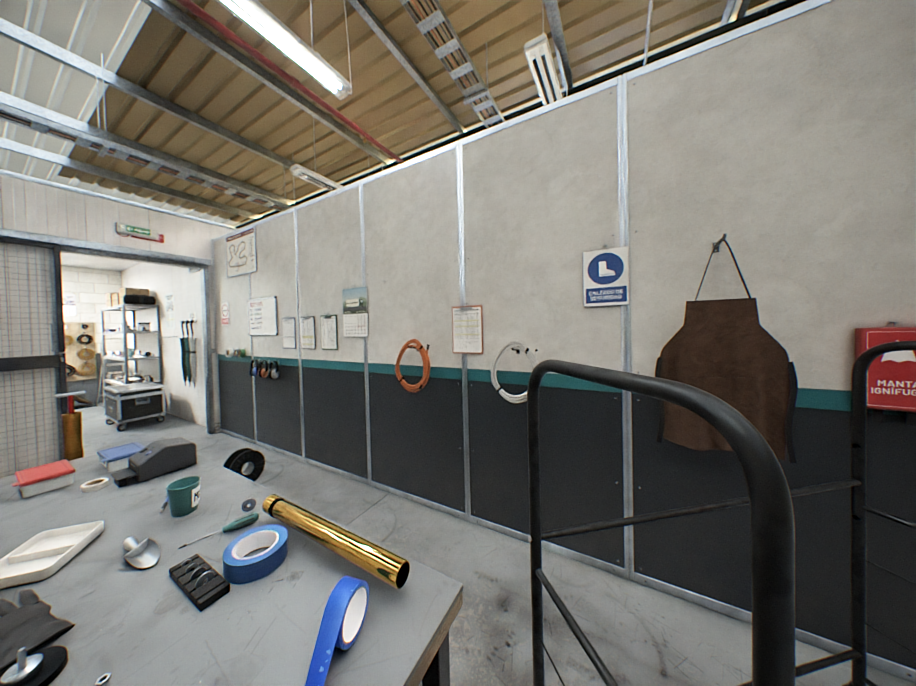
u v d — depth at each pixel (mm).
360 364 2552
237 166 5102
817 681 1095
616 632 1286
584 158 1599
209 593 538
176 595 554
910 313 1063
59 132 2669
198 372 4337
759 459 298
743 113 1273
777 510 287
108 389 4318
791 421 1169
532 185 1747
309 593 551
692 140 1363
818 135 1164
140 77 3294
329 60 3180
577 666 1163
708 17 2796
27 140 4280
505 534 1898
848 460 1148
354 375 2596
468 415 2016
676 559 1440
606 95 1537
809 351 1193
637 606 1401
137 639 476
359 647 455
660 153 1426
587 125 1587
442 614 504
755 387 1202
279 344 3200
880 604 1118
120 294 5032
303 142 4498
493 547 1797
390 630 480
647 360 1478
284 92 3346
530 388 753
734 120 1288
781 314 1231
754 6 2717
